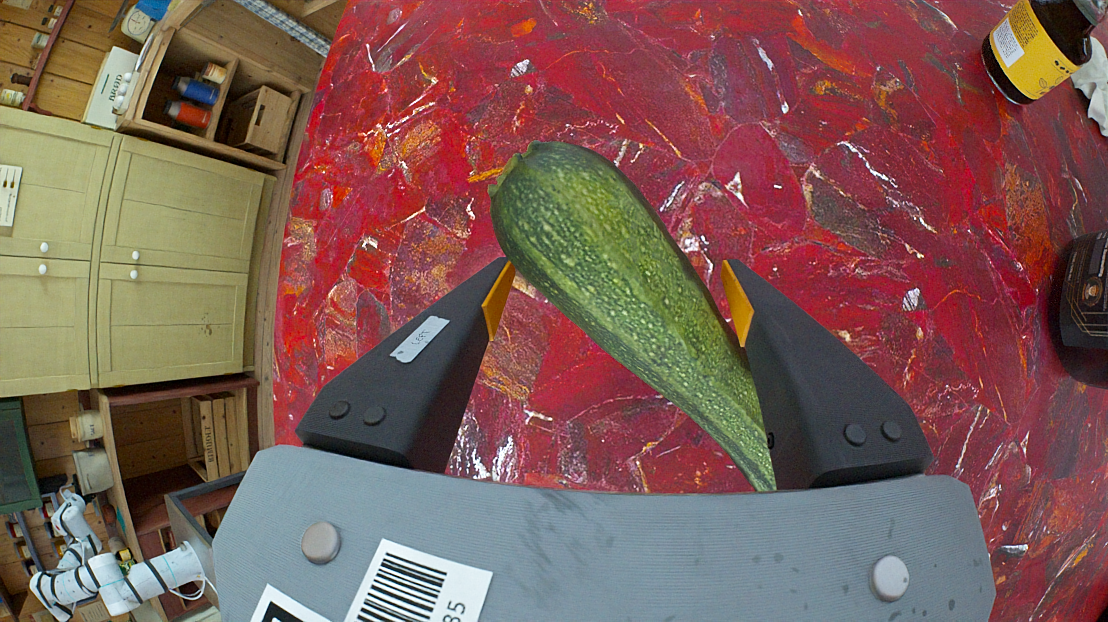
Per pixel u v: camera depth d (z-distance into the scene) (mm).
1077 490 77
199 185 1219
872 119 152
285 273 286
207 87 1099
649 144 194
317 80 1560
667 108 190
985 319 129
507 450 220
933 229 142
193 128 1255
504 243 96
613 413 201
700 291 95
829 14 154
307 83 1531
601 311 93
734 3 174
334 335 265
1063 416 95
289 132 1566
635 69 195
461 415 84
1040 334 109
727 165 181
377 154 253
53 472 750
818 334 73
